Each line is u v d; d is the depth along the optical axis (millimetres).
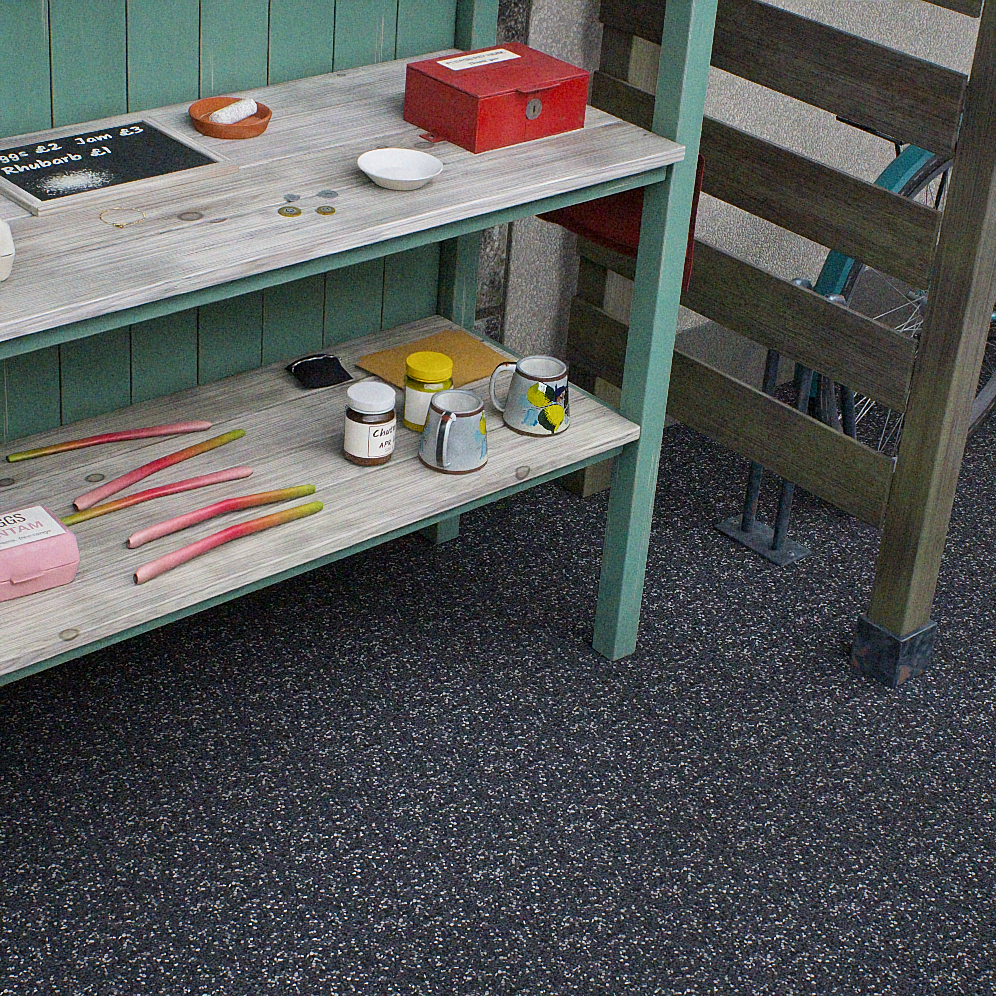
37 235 2465
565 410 3070
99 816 2906
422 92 2849
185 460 2928
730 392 3404
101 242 2461
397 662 3284
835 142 4029
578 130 2915
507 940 2748
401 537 3613
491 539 3629
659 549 3641
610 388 3694
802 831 2992
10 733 3054
